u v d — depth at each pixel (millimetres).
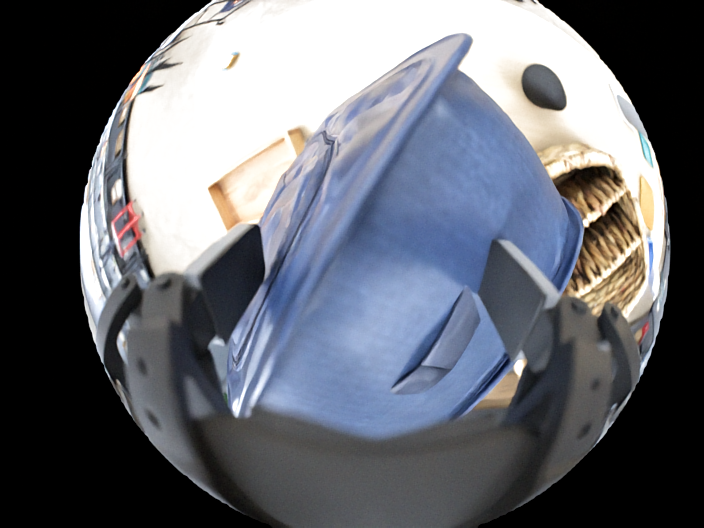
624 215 220
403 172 67
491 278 77
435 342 84
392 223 70
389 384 87
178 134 1353
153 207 1961
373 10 268
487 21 222
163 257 2431
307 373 76
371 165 54
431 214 72
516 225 84
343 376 79
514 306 60
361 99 108
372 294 75
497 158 72
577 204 284
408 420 105
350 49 334
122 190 1807
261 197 539
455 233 76
